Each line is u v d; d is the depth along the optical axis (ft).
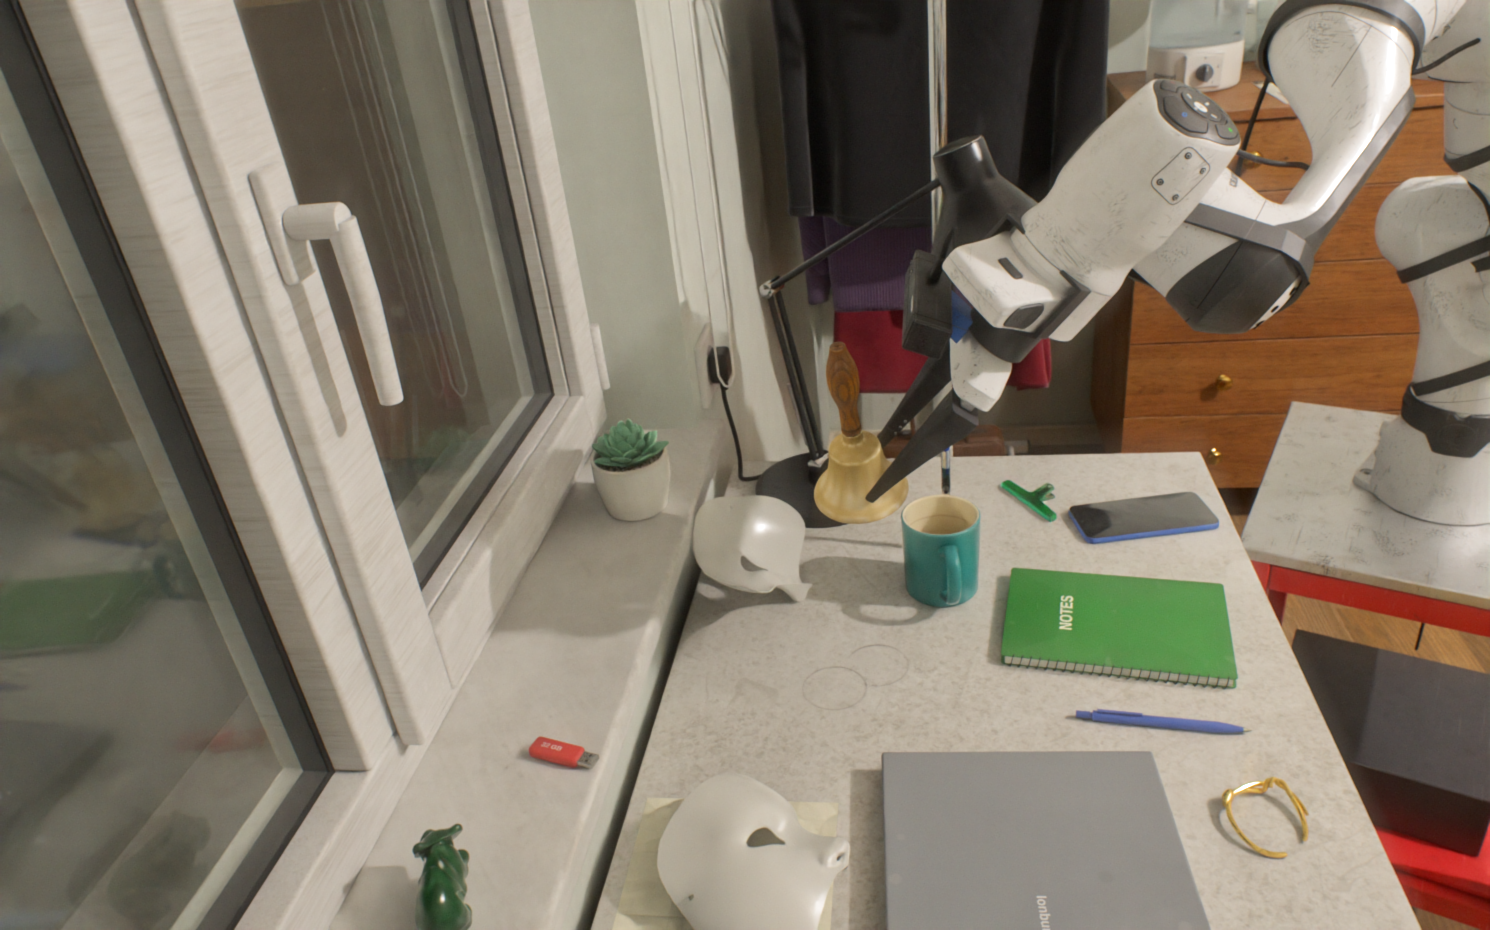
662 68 3.814
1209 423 7.425
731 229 5.077
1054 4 4.664
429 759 2.761
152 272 1.905
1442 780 4.435
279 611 2.285
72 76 1.739
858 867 2.742
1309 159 6.460
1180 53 6.750
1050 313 2.436
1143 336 7.185
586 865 2.825
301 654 2.342
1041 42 4.754
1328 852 2.621
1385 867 2.567
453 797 2.632
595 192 3.828
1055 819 2.712
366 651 2.496
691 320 4.192
